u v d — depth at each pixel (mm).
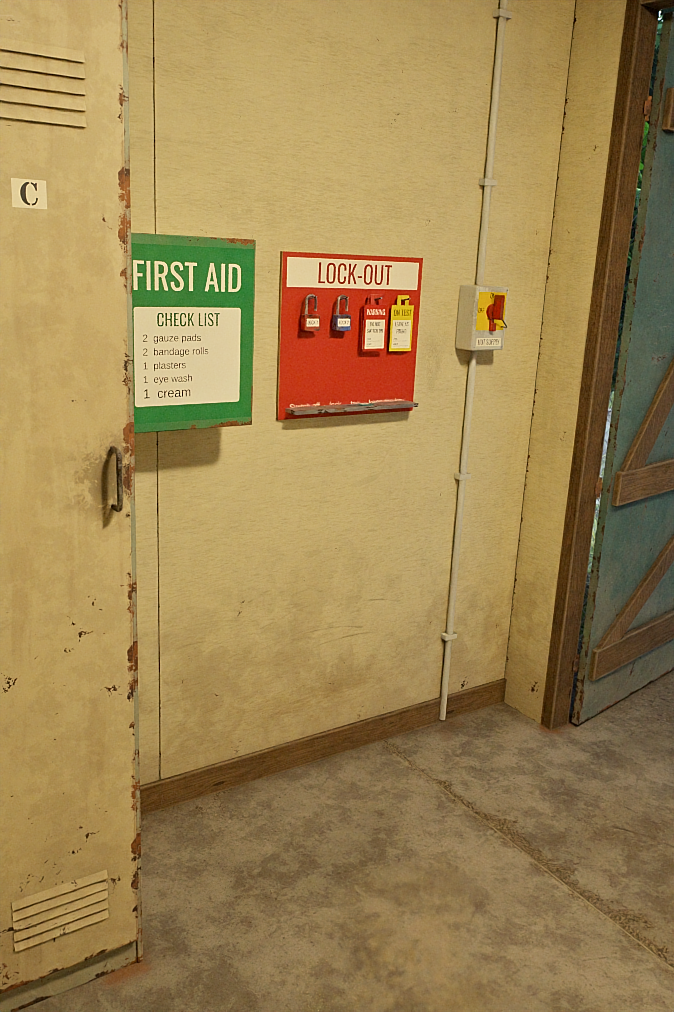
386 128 2144
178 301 1814
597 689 2796
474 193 2339
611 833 2256
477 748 2624
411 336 2304
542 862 2134
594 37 2328
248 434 2145
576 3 2364
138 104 1812
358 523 2401
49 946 1635
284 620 2345
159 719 2213
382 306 2221
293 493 2260
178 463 2062
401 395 2357
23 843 1553
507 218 2422
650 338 2521
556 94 2408
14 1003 1646
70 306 1368
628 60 2245
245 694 2335
